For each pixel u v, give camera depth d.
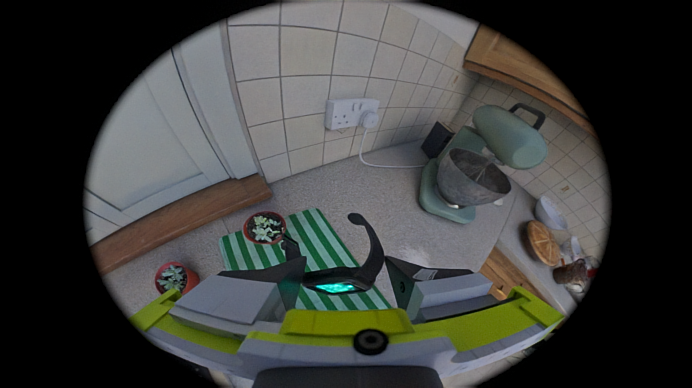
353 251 0.372
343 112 0.354
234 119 0.241
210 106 0.192
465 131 0.419
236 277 0.070
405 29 0.209
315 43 0.187
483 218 0.496
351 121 0.396
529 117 0.488
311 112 0.337
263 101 0.250
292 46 0.176
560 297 0.299
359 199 0.473
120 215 0.204
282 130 0.338
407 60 0.308
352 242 0.386
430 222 0.454
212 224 0.356
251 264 0.312
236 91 0.207
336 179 0.512
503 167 0.745
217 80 0.162
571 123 0.341
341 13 0.141
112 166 0.146
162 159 0.218
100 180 0.138
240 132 0.272
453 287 0.059
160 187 0.254
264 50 0.161
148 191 0.237
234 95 0.211
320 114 0.357
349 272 0.101
